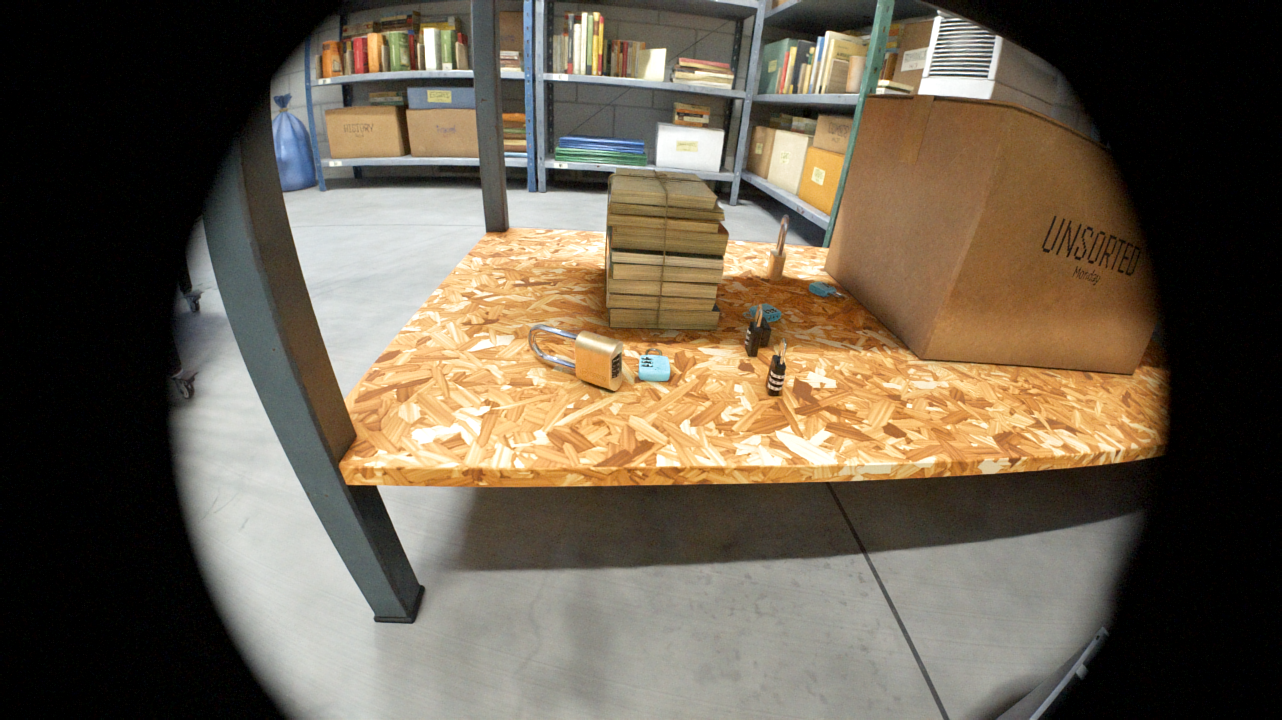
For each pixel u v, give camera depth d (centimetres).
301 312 25.9
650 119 255.0
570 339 40.8
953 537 58.5
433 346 45.7
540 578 48.7
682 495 61.2
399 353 43.9
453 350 45.3
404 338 46.5
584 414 38.4
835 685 41.3
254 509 50.3
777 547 55.3
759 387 44.8
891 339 58.2
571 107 246.3
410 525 52.3
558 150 224.1
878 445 38.6
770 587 50.4
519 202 206.8
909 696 40.4
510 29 205.7
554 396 40.2
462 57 197.6
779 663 43.0
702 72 212.3
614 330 52.6
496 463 32.5
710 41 234.2
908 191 55.7
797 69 184.6
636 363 46.6
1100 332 53.3
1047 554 56.5
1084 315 51.6
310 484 30.8
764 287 70.2
